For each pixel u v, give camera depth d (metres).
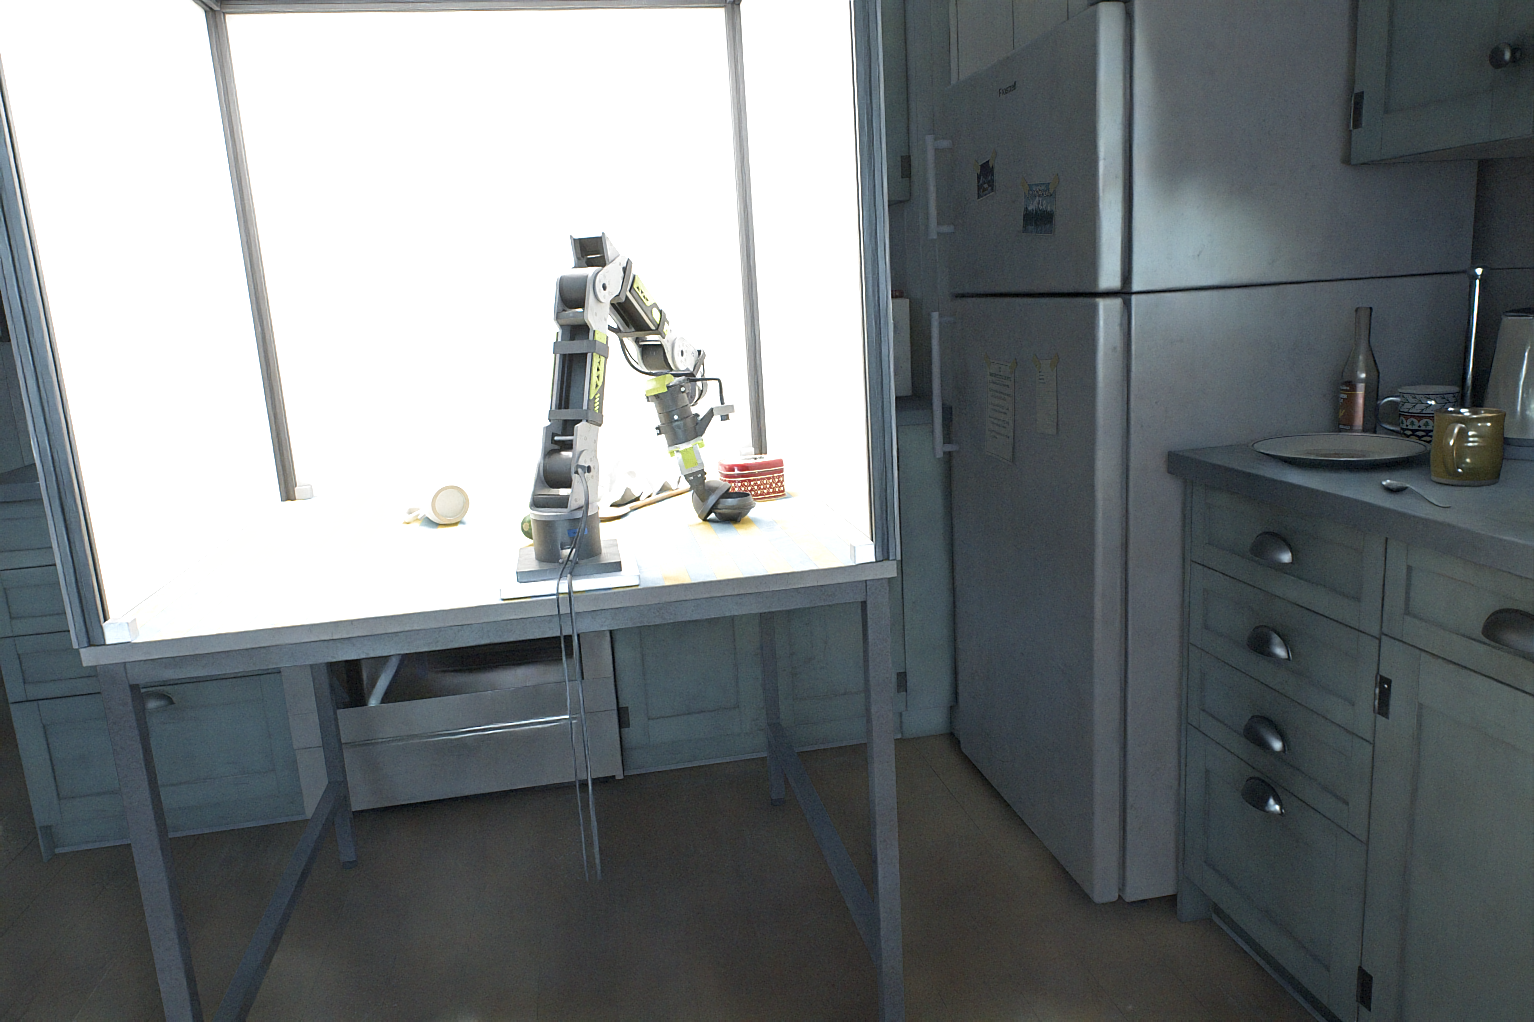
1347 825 1.557
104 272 1.497
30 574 2.395
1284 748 1.680
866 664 1.550
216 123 2.072
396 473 2.324
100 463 1.427
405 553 1.719
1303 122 1.824
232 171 2.125
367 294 2.244
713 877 2.305
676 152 2.308
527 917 2.196
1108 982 1.891
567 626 1.439
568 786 2.774
